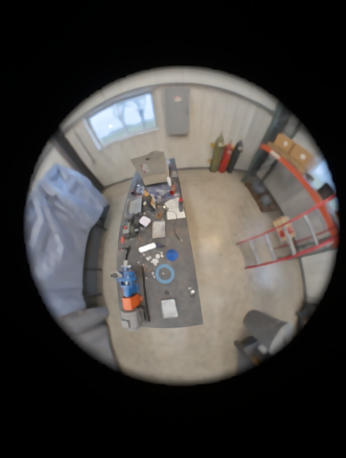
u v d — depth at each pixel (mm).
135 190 1013
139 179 1146
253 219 1766
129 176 2434
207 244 1573
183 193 2113
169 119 1083
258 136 1337
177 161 2299
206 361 518
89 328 463
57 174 509
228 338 750
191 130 1476
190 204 1962
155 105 831
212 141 1752
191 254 695
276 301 901
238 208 1902
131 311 378
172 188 929
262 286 1126
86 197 1196
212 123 1285
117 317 946
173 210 877
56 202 511
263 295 1039
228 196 2065
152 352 645
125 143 1459
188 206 1939
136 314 376
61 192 558
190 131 1500
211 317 1005
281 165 1377
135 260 677
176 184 1045
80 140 796
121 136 1318
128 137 1336
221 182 2307
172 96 641
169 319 469
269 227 1658
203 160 2341
